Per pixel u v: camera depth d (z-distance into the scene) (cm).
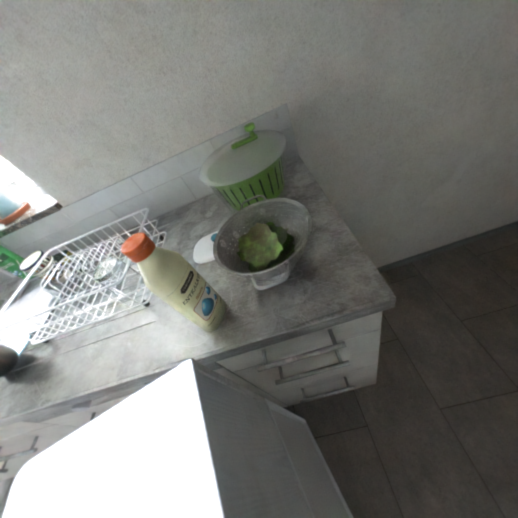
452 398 93.2
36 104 60.1
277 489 39.5
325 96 68.9
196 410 31.5
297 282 46.6
